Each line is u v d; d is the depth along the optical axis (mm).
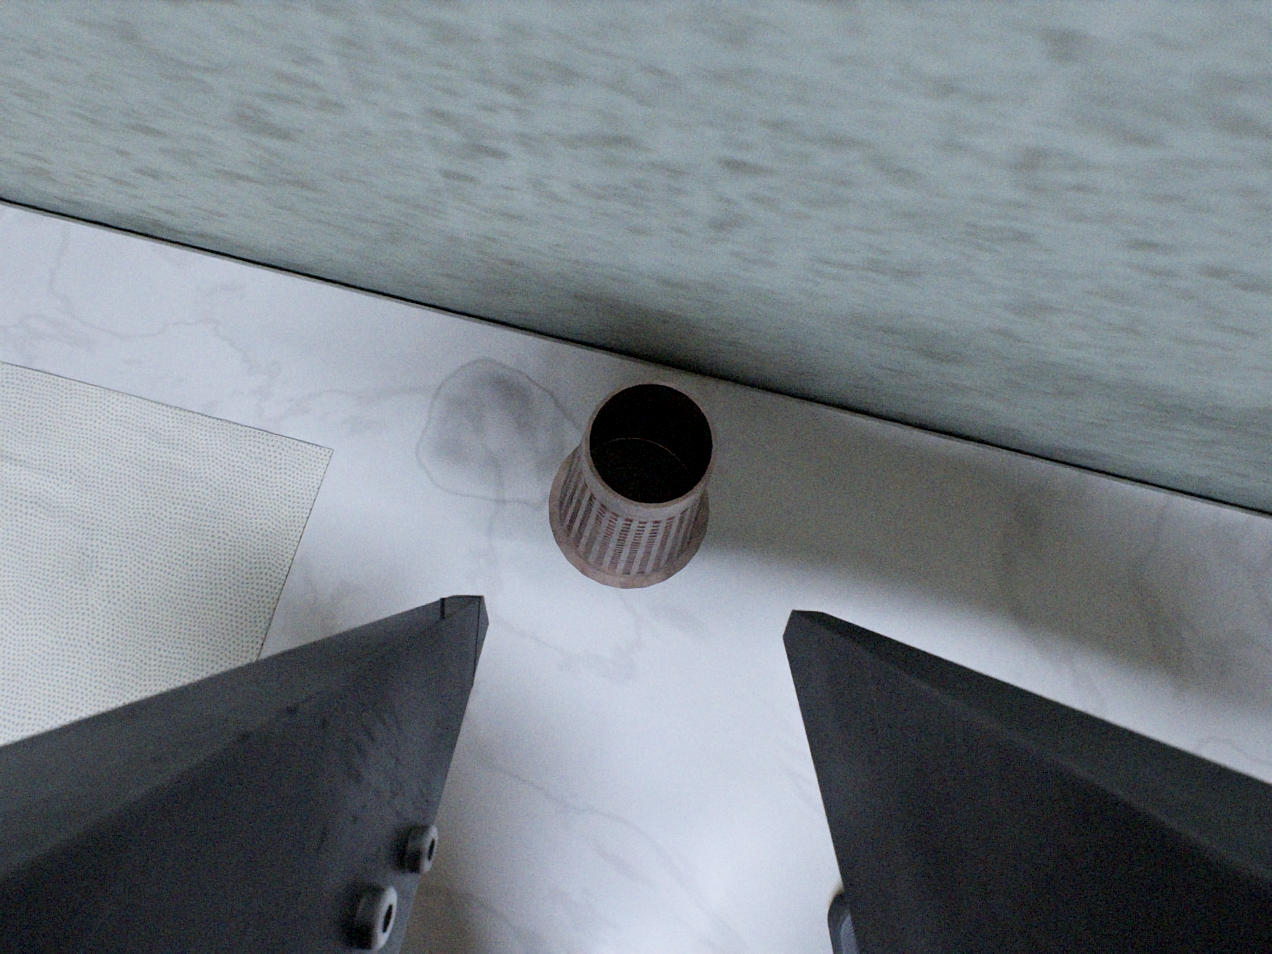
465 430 235
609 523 136
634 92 118
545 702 214
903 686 68
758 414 240
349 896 61
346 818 59
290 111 152
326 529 225
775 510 231
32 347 238
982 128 106
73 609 216
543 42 112
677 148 130
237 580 220
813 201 136
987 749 53
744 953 199
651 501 231
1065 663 222
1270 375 156
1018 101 100
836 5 92
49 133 196
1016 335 168
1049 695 219
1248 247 117
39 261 246
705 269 175
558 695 215
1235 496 242
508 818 206
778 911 202
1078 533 232
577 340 257
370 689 64
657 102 119
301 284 247
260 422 234
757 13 96
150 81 155
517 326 259
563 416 237
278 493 227
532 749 211
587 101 124
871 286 163
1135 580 229
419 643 79
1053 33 88
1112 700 219
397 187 174
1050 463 240
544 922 199
